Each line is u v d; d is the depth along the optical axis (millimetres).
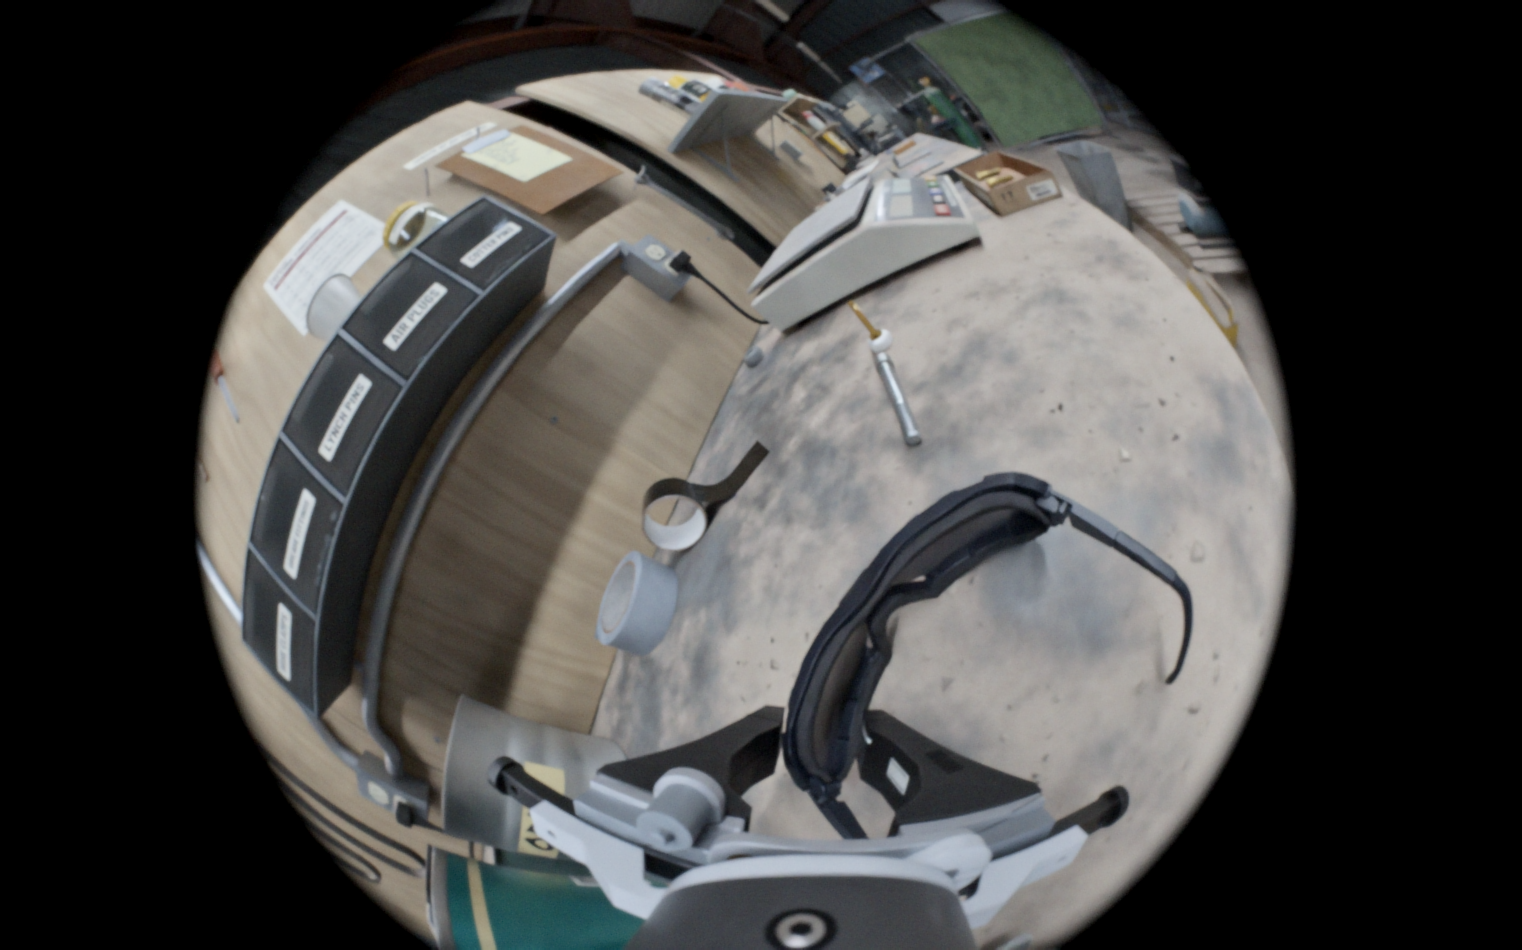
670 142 489
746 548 267
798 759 94
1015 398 135
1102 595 66
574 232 358
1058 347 116
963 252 216
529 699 278
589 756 209
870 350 266
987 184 204
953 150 360
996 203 172
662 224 462
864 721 106
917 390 200
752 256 930
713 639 239
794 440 292
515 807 119
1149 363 60
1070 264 110
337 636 105
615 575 359
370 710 120
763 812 122
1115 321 80
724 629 235
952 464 155
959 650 108
